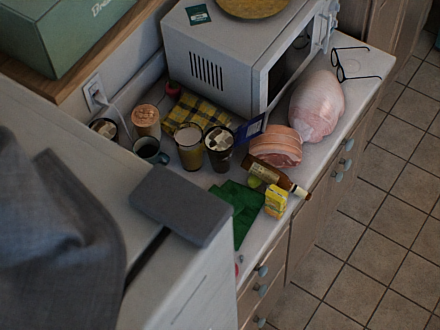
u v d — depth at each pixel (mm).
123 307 864
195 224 903
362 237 2842
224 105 2061
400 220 2883
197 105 2052
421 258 2785
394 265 2769
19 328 845
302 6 1943
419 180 2991
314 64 2182
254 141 1899
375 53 2203
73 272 888
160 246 914
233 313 1246
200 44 1882
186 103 2060
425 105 3221
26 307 861
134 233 919
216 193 1889
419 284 2722
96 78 1866
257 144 1885
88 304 863
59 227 867
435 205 2922
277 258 2165
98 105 1953
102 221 929
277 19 1912
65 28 1261
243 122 2058
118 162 984
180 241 914
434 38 3457
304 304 2684
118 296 870
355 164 2661
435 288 2712
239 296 1961
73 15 1264
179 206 919
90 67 1363
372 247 2816
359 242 2829
